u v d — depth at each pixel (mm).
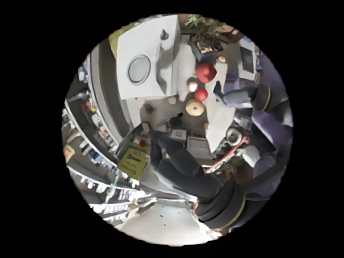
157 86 160
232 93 89
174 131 361
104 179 466
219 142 1411
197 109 254
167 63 113
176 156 58
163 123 403
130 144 577
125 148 484
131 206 787
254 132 758
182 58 164
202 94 205
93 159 315
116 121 955
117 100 857
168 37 54
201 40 57
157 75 113
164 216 1546
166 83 152
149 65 114
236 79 315
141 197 1681
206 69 137
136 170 346
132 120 1425
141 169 361
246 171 802
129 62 98
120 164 345
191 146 310
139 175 320
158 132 79
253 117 247
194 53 128
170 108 332
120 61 89
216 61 140
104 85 453
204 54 89
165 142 71
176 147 65
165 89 164
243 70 372
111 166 616
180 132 357
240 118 741
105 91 522
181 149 64
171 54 94
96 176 320
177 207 3444
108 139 593
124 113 1148
